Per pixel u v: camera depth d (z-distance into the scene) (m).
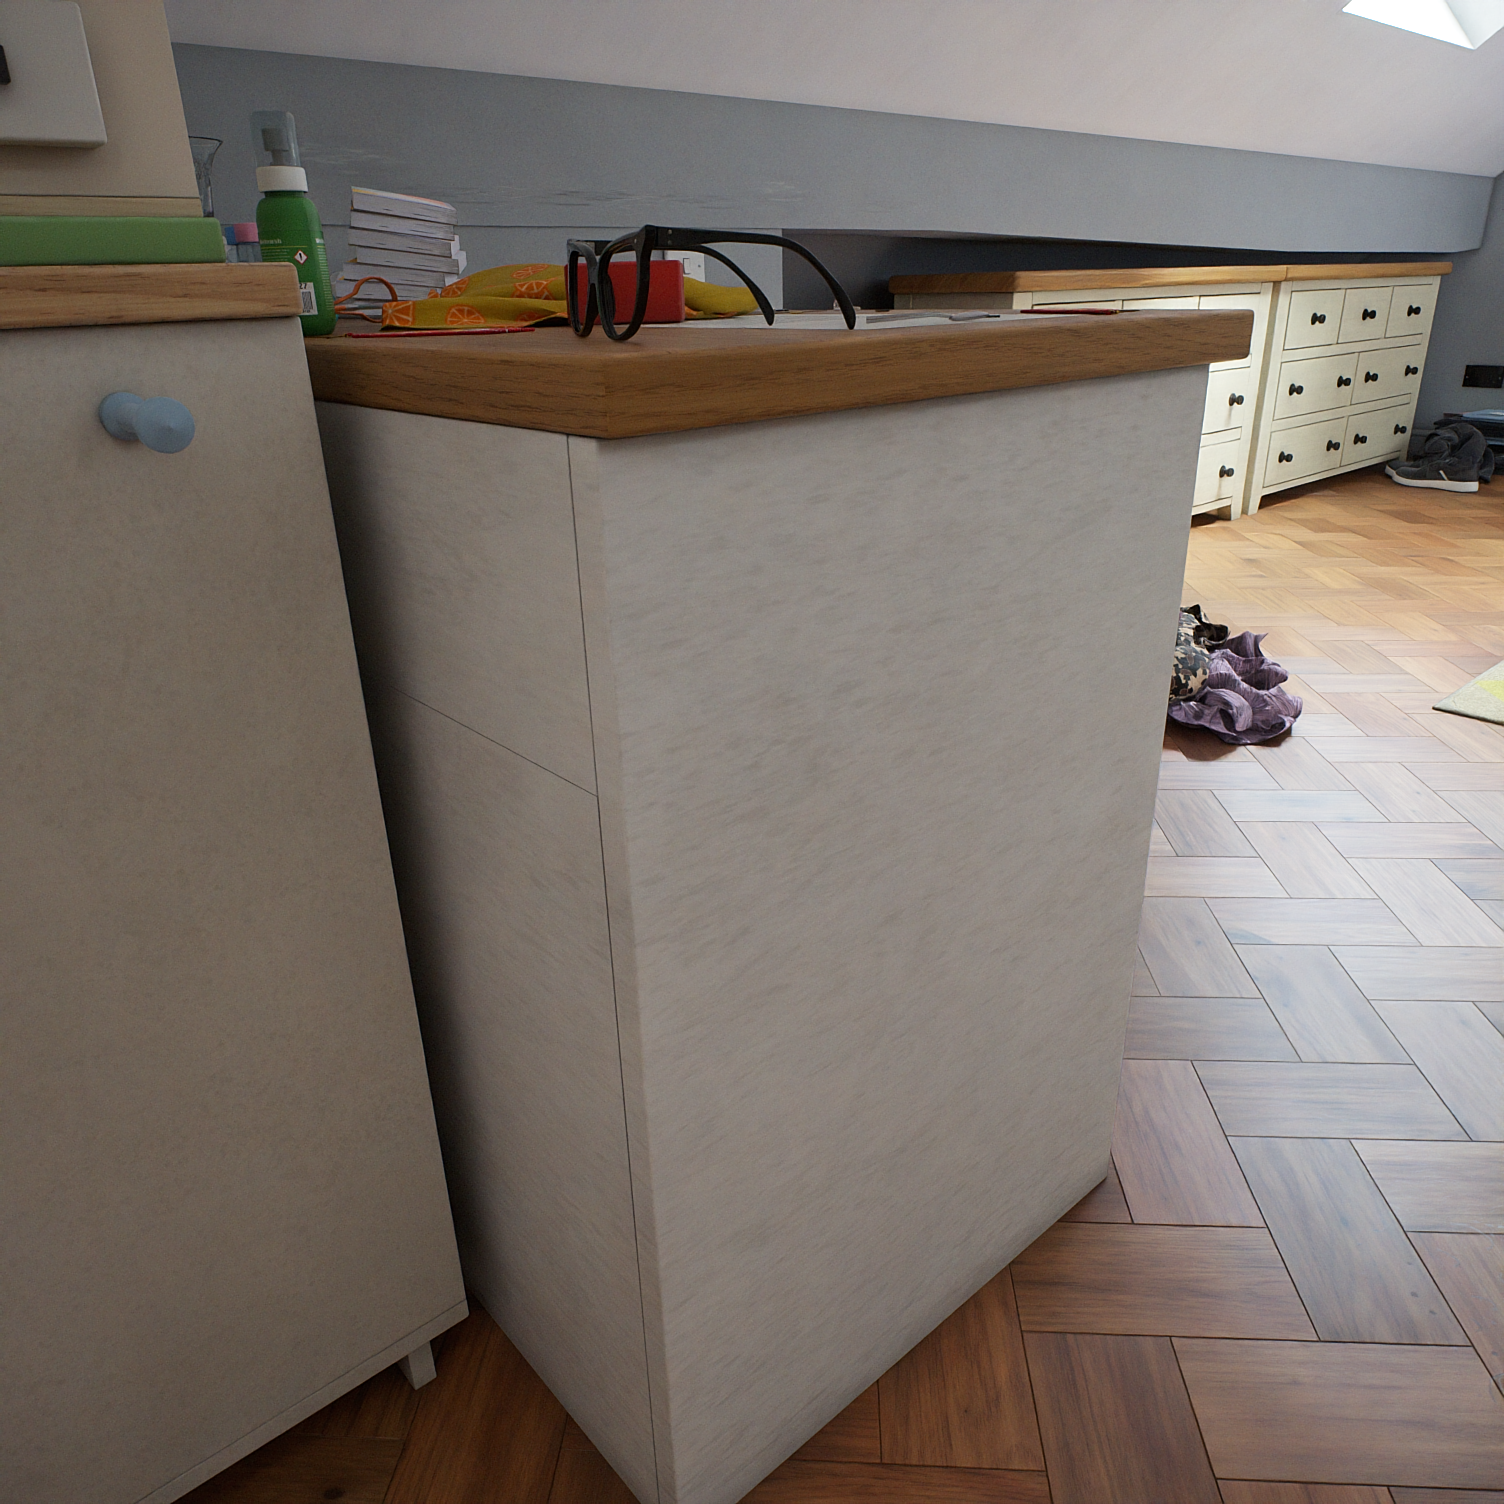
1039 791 0.760
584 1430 0.811
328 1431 0.818
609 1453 0.784
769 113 2.082
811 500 0.545
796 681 0.573
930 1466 0.783
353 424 0.630
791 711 0.577
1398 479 4.219
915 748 0.655
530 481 0.503
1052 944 0.833
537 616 0.532
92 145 0.503
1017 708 0.714
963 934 0.747
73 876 0.576
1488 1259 0.930
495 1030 0.723
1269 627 2.590
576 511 0.481
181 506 0.561
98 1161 0.626
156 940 0.613
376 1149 0.749
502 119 1.759
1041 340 0.607
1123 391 0.693
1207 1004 1.267
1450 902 1.453
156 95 0.523
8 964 0.567
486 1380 0.854
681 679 0.522
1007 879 0.764
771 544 0.535
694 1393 0.691
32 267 0.489
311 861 0.660
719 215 2.072
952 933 0.737
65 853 0.570
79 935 0.586
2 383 0.498
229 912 0.636
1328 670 2.303
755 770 0.572
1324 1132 1.073
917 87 2.232
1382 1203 0.989
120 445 0.536
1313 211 3.502
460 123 1.719
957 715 0.673
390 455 0.605
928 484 0.598
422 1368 0.845
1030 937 0.808
